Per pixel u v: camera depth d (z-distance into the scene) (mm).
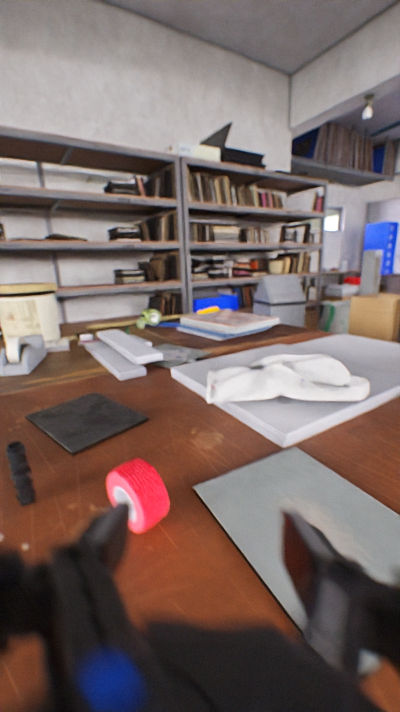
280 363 486
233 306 3195
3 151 2261
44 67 2535
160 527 255
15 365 635
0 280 2690
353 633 61
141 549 236
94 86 2745
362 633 61
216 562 224
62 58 2583
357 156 5455
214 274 2983
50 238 2281
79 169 2823
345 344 752
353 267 7219
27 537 250
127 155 2309
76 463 343
